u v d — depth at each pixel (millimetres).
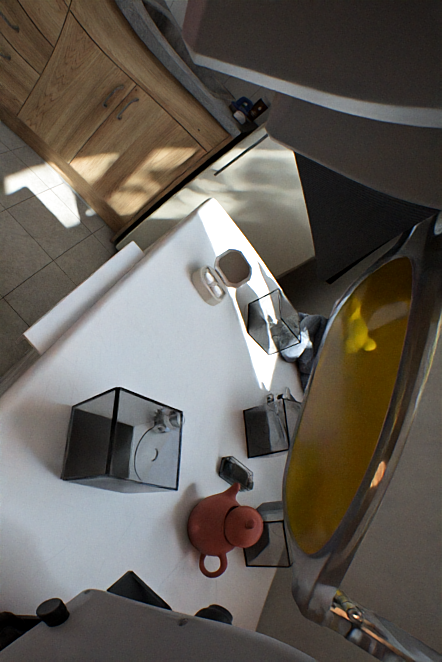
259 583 434
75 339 383
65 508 316
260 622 536
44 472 316
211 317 544
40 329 383
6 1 1142
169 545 366
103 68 1135
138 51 1030
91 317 407
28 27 1155
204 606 365
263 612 549
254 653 101
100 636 150
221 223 697
